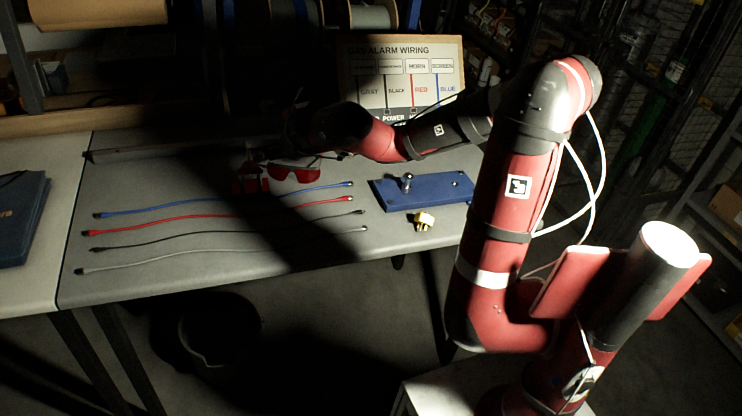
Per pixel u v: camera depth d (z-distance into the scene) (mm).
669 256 542
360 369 1819
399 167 1370
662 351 2050
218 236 1061
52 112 1262
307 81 3762
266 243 1063
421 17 4072
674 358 2024
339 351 1871
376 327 1986
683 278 646
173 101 1381
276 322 1940
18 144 1237
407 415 1096
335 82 3808
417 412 972
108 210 1079
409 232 1154
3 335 1687
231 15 1536
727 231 1956
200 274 968
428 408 982
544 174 601
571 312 693
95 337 1757
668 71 2301
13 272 896
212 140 1310
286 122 919
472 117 789
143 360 1716
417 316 2058
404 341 1947
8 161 1173
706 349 2083
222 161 1287
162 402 1600
